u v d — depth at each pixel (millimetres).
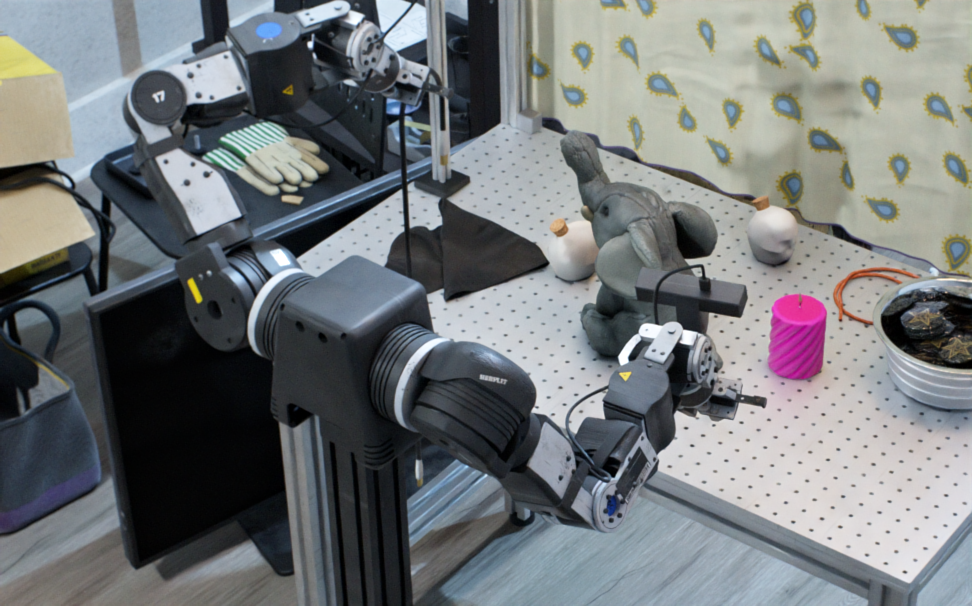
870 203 2983
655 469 2273
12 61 3348
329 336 2052
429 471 3793
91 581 3549
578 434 2265
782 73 2952
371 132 3695
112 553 3606
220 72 2175
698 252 2768
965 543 3706
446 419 2019
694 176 3593
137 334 3225
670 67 3068
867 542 2504
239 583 3558
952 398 2693
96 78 4527
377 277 2116
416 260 2925
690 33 3022
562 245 2882
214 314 2183
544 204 3077
